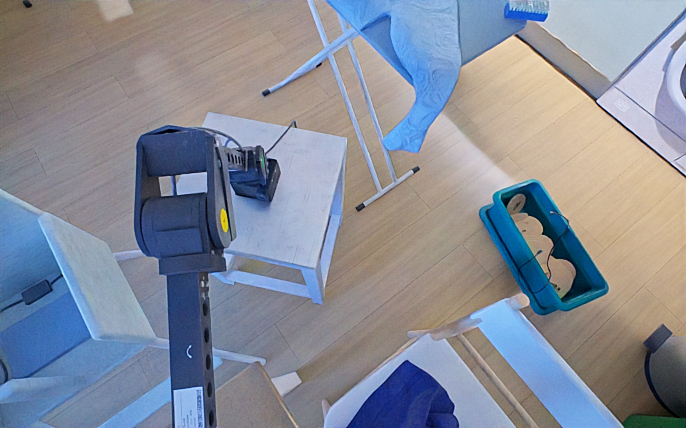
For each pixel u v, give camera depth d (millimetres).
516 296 573
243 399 600
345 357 1318
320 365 1307
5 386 600
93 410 1242
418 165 1626
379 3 776
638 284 1436
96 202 1534
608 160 1651
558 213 1365
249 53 1861
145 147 383
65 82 1773
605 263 1467
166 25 1926
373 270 1441
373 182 1590
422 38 724
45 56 1833
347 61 1850
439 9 796
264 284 1275
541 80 1822
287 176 920
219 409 594
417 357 899
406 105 1751
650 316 1390
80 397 1256
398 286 1419
